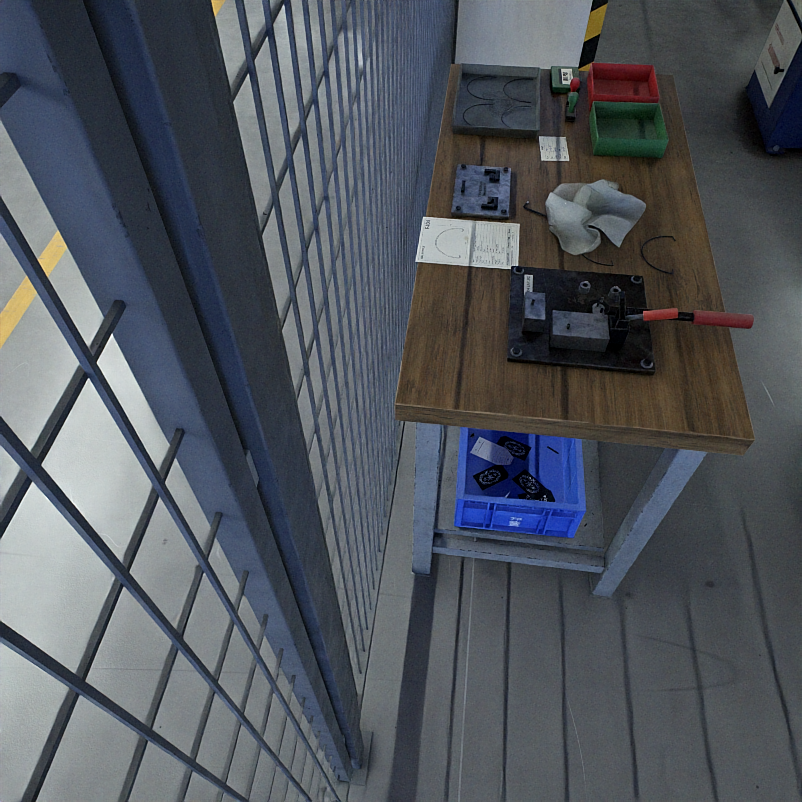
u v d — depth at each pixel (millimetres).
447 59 2467
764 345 2296
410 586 1781
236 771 1524
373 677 1643
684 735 1566
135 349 326
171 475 1993
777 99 2906
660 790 1500
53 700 1618
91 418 2122
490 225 1436
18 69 218
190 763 439
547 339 1219
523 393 1158
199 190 308
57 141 237
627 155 1583
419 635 1703
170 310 313
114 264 282
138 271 283
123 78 260
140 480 1984
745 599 1760
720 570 1807
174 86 275
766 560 1825
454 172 1553
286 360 576
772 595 1766
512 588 1777
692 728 1575
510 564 1818
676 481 1287
